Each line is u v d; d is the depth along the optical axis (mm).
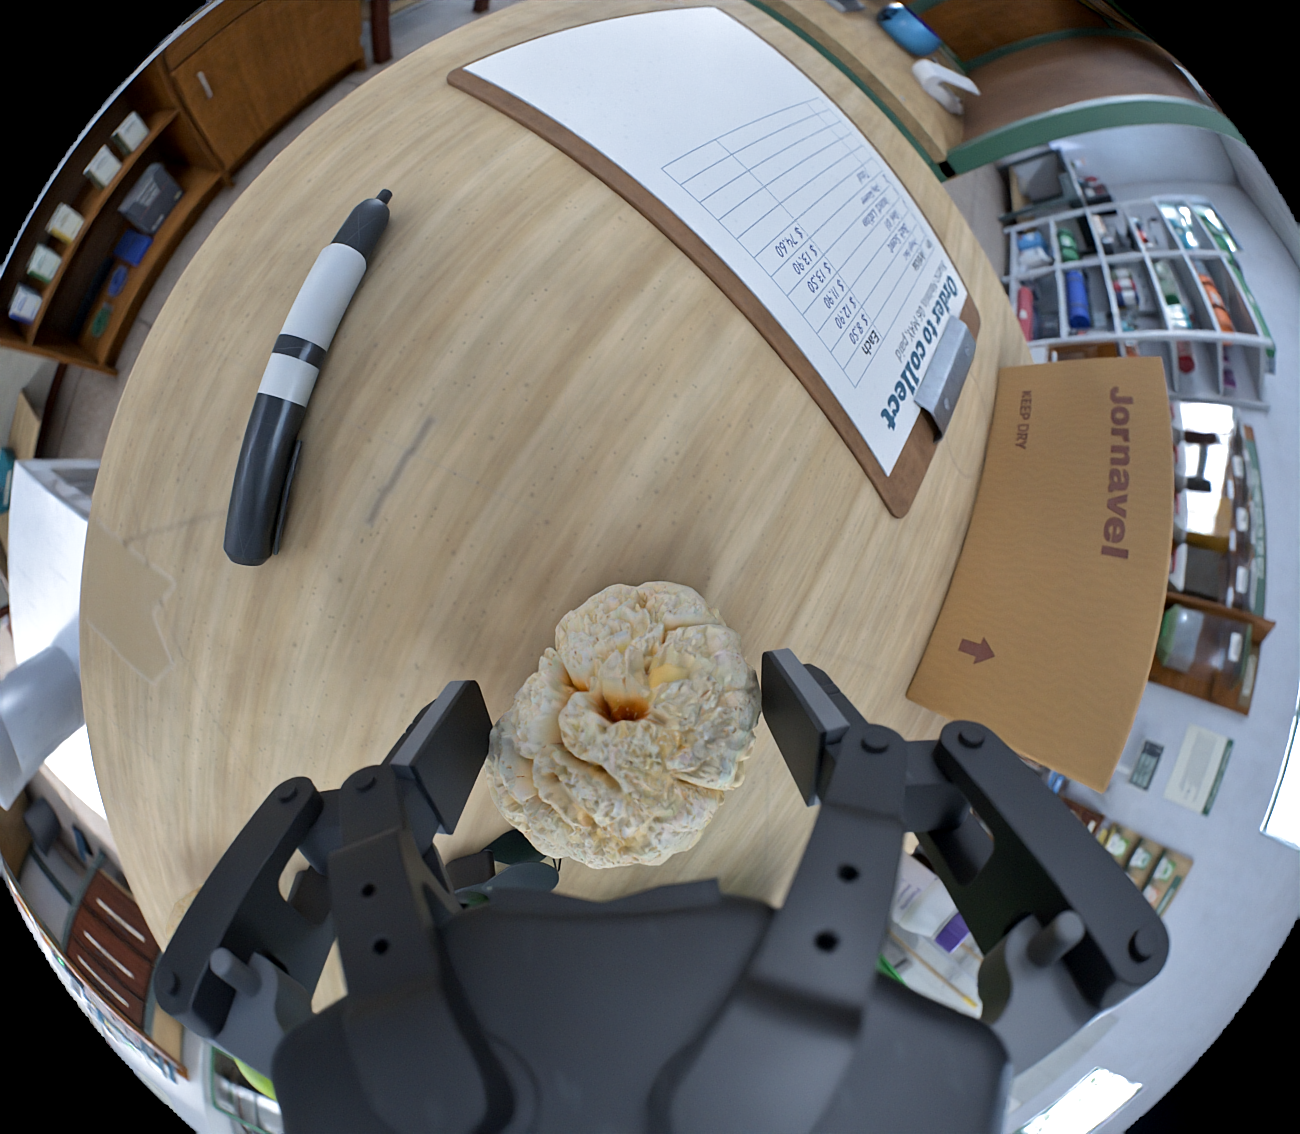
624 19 74
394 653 110
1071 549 161
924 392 181
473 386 106
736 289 131
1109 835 675
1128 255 790
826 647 188
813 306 145
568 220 104
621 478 131
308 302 67
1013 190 1631
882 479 181
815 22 124
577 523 128
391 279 87
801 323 144
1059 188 1478
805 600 175
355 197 72
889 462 179
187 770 74
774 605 168
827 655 189
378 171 72
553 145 93
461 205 89
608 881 163
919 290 175
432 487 107
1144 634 107
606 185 105
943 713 204
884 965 127
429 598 113
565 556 128
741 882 206
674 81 96
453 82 65
